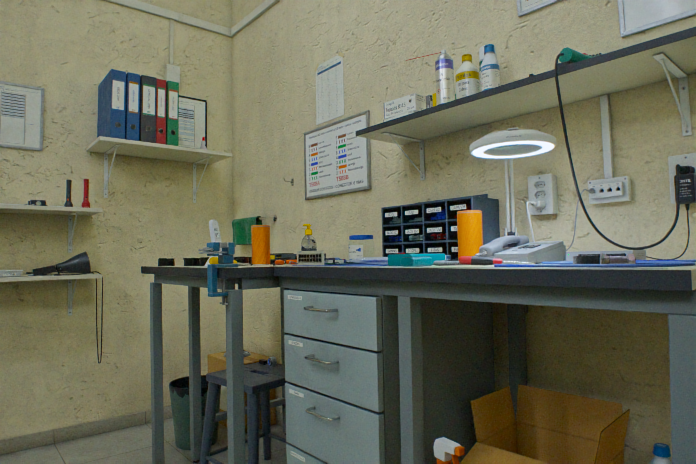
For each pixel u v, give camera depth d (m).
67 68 2.403
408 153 1.855
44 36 2.337
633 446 1.220
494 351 1.549
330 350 1.296
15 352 2.196
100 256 2.468
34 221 2.277
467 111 1.435
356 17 2.104
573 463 1.260
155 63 2.706
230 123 3.002
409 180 1.849
